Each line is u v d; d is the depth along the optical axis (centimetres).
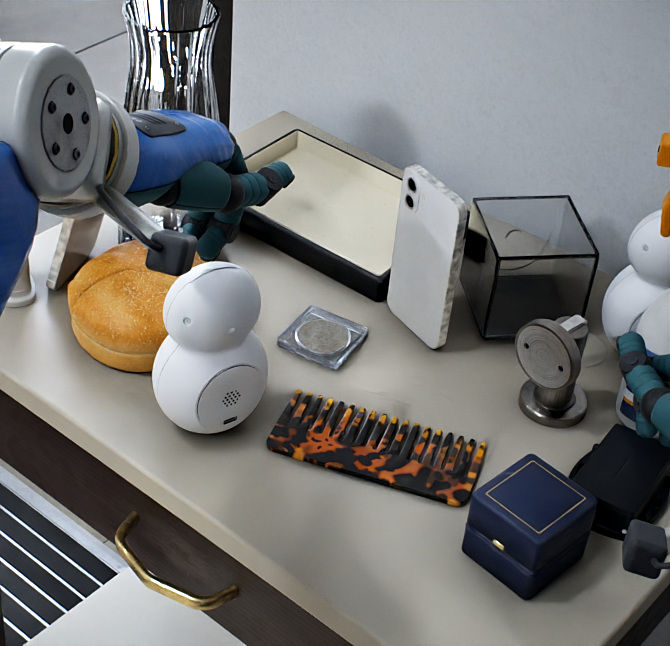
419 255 98.3
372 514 87.5
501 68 110.5
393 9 115.2
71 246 100.1
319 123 127.2
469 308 105.1
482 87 112.7
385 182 115.5
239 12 127.5
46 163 59.5
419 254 98.2
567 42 105.3
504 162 114.7
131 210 65.2
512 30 108.2
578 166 109.9
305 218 111.8
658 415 77.5
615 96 104.7
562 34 105.3
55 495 102.3
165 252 61.8
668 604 97.8
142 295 95.3
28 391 94.2
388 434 92.8
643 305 96.4
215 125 76.0
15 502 192.2
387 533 86.3
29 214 59.3
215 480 88.7
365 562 84.3
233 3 127.5
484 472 91.3
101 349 95.5
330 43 121.7
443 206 93.9
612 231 110.7
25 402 95.2
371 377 97.9
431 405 96.0
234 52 130.4
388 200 114.8
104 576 183.1
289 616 88.3
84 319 94.8
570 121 108.5
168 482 88.2
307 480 89.4
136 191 69.7
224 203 75.4
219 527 85.8
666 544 66.2
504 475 83.8
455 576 84.0
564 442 94.2
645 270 95.4
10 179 57.7
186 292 84.3
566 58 106.1
